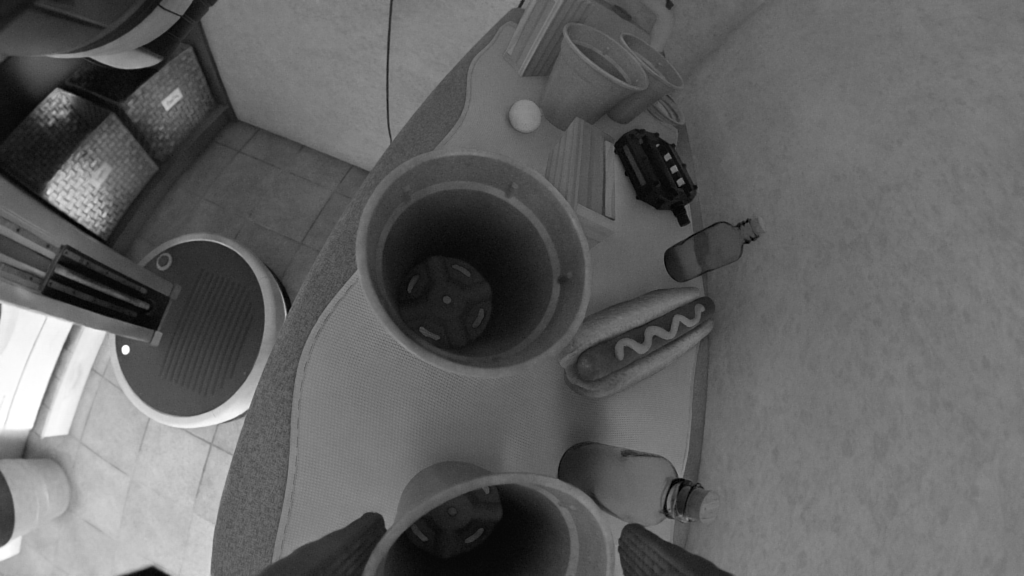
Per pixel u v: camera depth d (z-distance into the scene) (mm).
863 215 172
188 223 756
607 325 174
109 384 486
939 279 104
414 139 215
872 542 85
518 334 137
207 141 839
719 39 432
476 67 273
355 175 1090
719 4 374
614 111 320
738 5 360
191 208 772
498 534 139
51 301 186
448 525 135
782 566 127
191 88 651
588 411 197
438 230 161
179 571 400
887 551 74
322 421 134
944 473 66
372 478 134
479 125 244
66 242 203
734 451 219
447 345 174
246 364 556
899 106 139
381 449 141
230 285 589
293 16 540
